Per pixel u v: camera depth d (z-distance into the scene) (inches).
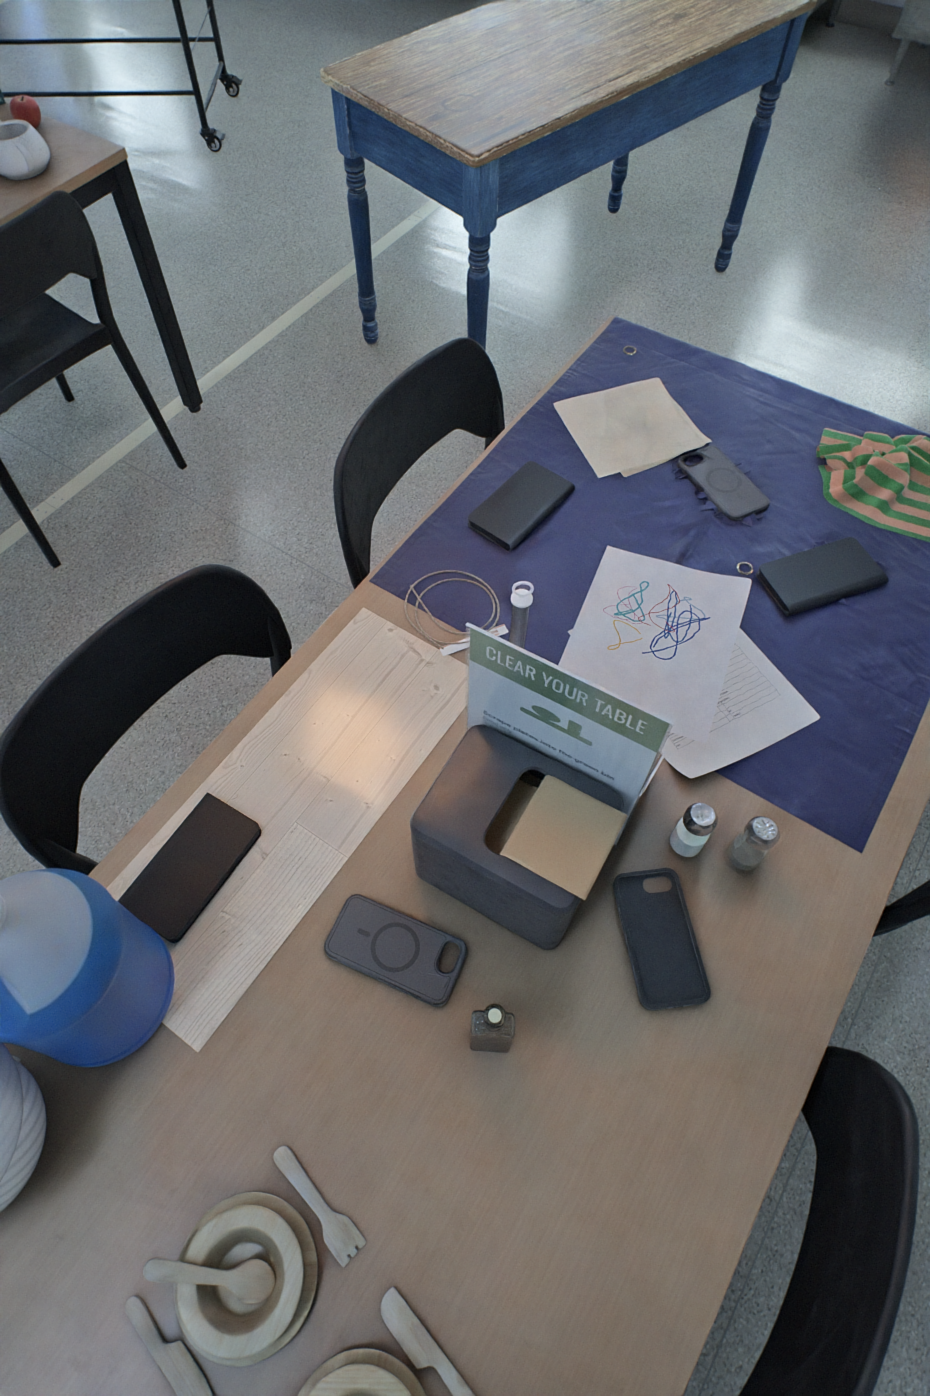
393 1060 34.47
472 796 34.28
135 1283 30.59
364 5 161.67
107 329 79.53
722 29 83.88
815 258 114.33
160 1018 34.74
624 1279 30.45
